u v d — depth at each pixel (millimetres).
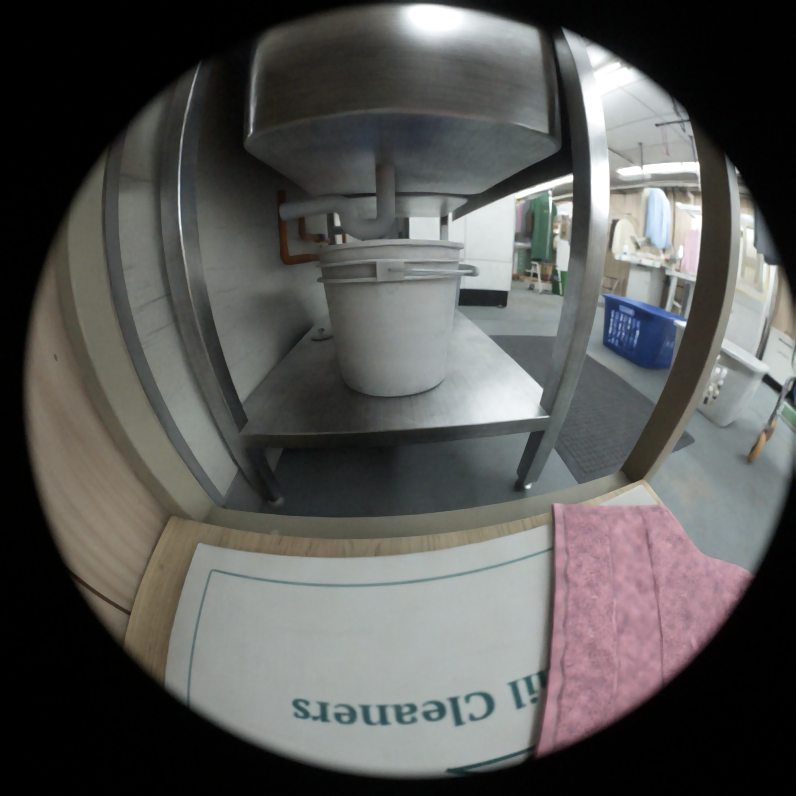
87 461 90
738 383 397
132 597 82
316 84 124
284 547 177
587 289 246
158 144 96
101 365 93
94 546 67
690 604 50
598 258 226
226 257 332
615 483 241
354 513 418
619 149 1598
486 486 468
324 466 518
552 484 454
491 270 1856
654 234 1630
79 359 77
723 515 239
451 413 356
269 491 380
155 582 104
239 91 170
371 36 84
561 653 65
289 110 140
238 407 314
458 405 374
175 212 151
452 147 255
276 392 414
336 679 64
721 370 477
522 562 123
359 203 615
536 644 76
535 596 102
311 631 86
